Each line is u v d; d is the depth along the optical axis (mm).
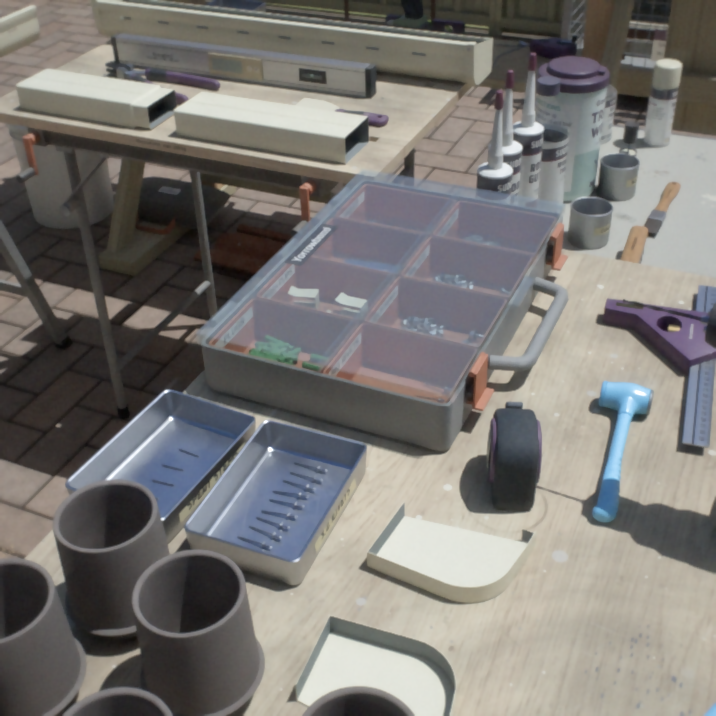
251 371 1017
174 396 1010
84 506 791
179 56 2069
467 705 742
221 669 692
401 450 978
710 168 1881
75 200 2075
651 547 865
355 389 970
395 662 773
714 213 1736
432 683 757
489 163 1405
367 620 809
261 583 844
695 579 835
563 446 976
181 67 2083
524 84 2474
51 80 1932
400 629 801
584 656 775
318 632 801
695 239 1664
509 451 872
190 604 758
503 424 887
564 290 1138
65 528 776
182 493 930
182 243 3148
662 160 1915
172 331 2738
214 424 1002
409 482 940
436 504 915
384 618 810
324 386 985
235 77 2043
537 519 896
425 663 772
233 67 2028
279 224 3226
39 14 5165
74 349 2682
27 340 2723
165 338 2711
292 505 914
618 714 733
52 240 3178
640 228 1601
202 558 727
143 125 1844
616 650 779
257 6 2985
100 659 785
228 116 1761
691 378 1039
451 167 3538
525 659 774
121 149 1877
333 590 836
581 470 947
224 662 691
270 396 1026
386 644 784
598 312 1167
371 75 1919
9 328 2773
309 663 760
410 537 880
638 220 1723
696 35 2520
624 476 939
